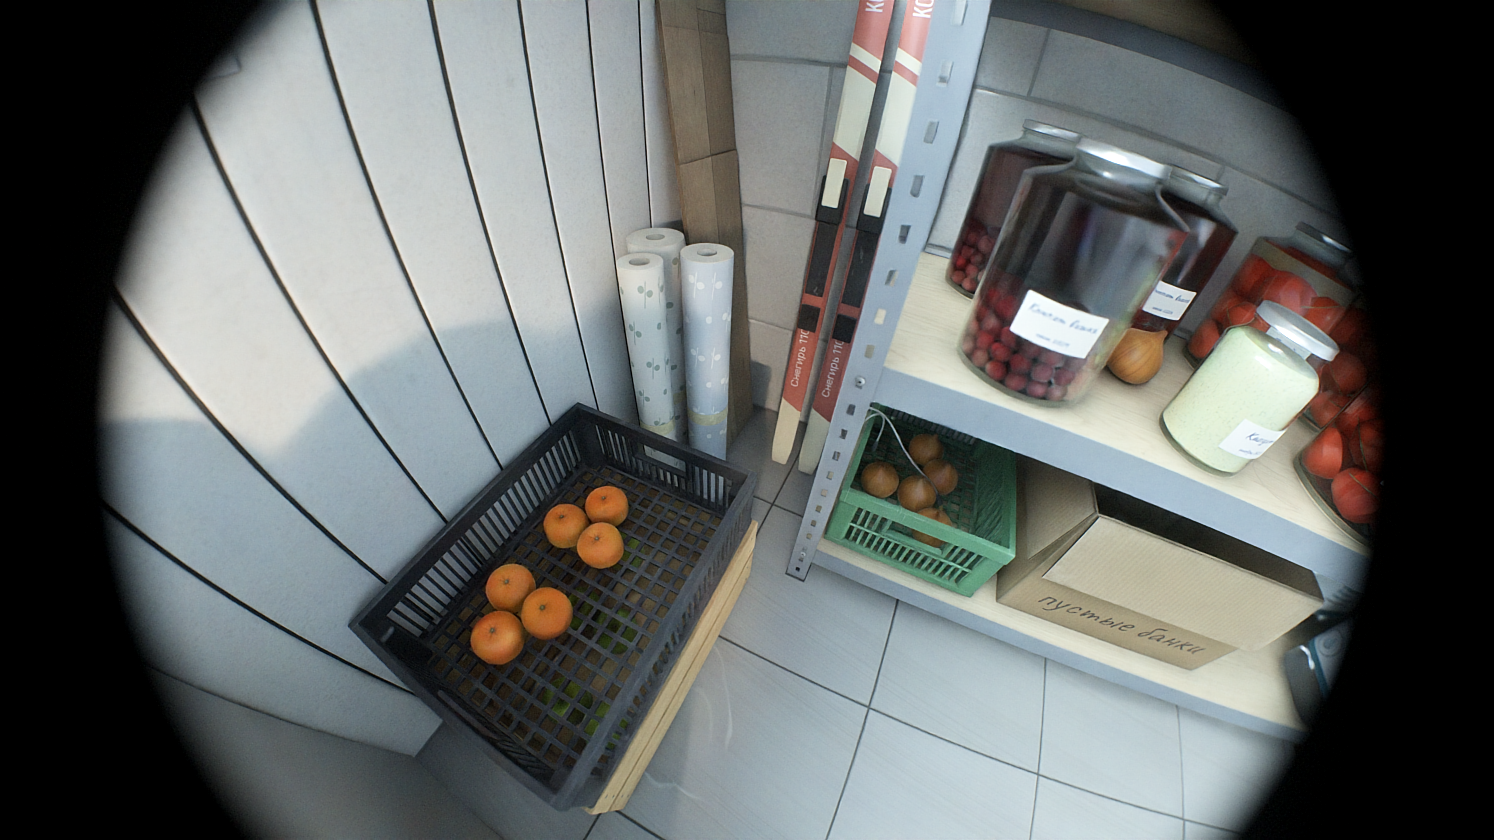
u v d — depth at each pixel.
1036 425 0.375
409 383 0.373
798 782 0.536
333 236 0.264
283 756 0.253
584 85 0.418
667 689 0.468
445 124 0.307
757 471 0.958
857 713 0.607
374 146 0.264
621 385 0.728
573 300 0.549
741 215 0.801
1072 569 0.490
